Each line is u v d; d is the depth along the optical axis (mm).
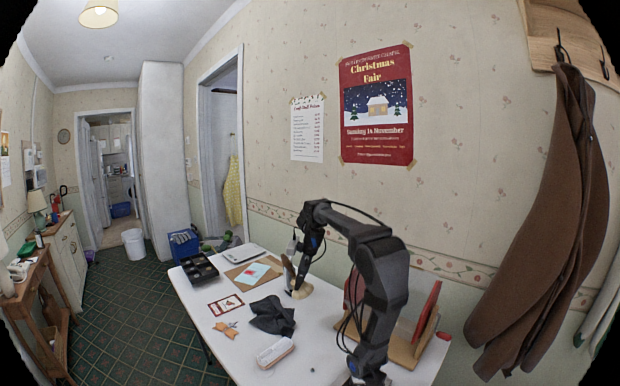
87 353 865
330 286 953
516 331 346
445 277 636
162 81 2085
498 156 481
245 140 1373
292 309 801
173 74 2157
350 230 412
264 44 1102
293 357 576
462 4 430
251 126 1300
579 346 204
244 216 1509
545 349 267
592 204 246
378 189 781
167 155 2310
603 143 222
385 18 621
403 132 677
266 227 1351
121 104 2411
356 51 733
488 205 520
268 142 1200
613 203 205
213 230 2231
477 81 479
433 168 628
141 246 2412
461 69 502
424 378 452
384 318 344
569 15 162
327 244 1005
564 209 265
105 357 916
